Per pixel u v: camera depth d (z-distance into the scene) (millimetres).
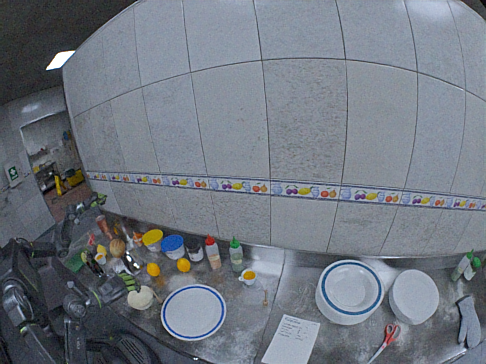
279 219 764
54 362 193
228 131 664
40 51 938
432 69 282
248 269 786
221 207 843
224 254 947
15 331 683
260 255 866
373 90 422
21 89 1442
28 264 465
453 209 424
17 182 1874
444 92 292
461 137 313
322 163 596
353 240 681
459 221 417
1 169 1578
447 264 487
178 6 471
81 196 4002
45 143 4778
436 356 179
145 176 933
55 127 5077
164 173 873
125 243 1072
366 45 361
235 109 616
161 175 885
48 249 673
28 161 2147
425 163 433
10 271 286
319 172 614
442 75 268
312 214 698
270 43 468
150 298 709
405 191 509
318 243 751
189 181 838
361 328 470
